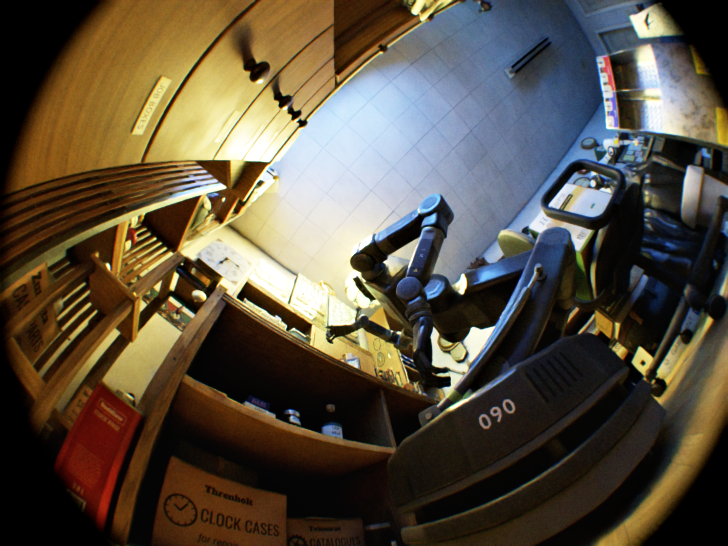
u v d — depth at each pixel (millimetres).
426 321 487
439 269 2555
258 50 175
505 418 190
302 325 1354
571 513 65
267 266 1523
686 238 347
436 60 1573
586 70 1598
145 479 136
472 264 2401
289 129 557
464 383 333
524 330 361
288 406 796
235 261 929
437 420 246
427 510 209
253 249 1982
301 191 1945
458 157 2043
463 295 604
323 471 575
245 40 141
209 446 436
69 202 162
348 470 592
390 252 803
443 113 1829
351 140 1830
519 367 229
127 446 118
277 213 1985
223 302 544
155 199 452
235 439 415
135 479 90
